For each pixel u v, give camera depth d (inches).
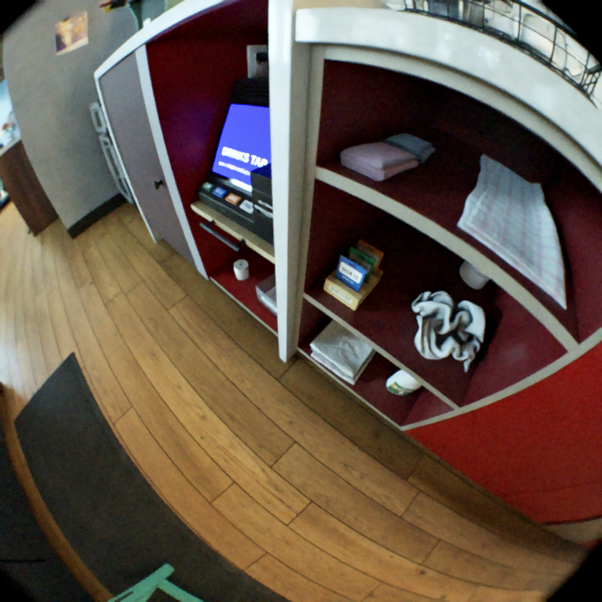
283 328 24.62
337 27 4.34
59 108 24.87
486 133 16.31
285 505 22.10
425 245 23.46
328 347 26.96
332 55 6.01
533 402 8.49
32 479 16.95
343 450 25.96
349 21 3.94
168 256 43.80
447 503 20.31
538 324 9.57
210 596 13.20
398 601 11.76
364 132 11.96
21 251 48.92
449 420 15.84
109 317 35.82
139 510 19.59
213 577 15.32
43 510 14.30
